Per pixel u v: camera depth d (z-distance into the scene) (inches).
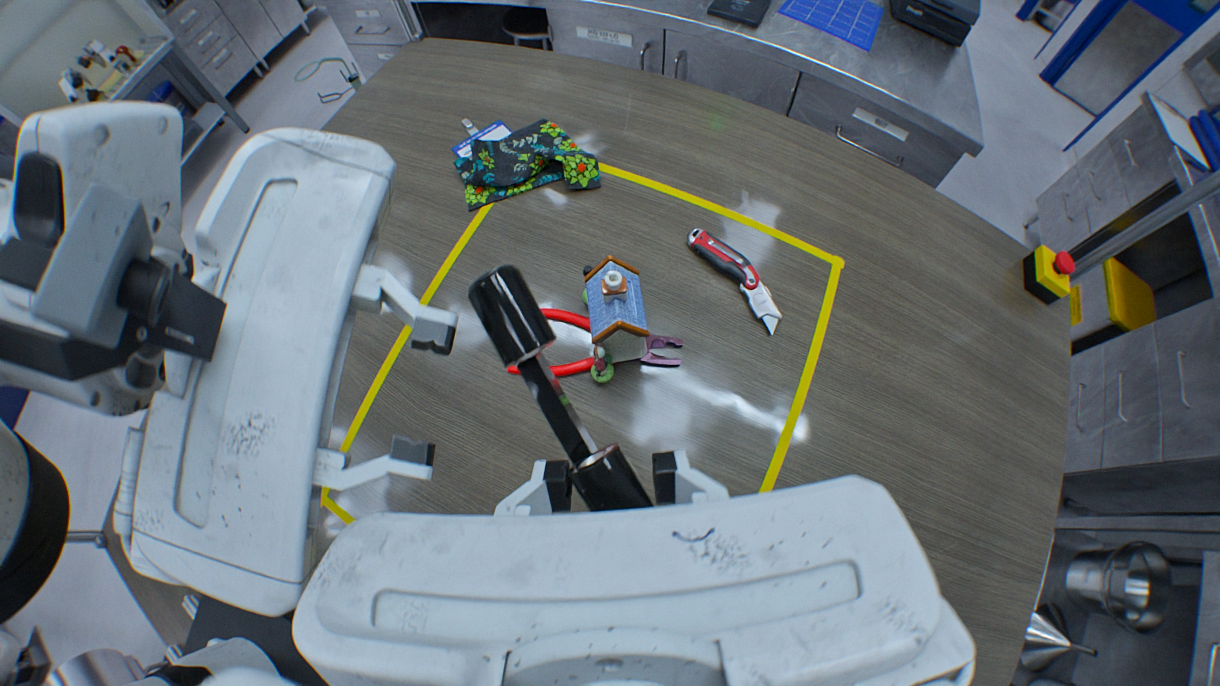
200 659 11.84
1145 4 43.37
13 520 2.93
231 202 4.95
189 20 62.17
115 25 48.16
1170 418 21.78
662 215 22.62
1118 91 62.69
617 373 19.91
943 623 3.28
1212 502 19.63
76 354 3.14
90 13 42.21
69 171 2.52
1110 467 27.56
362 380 20.50
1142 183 29.91
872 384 18.88
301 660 14.51
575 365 19.74
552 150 24.44
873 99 26.36
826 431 18.33
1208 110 23.16
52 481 4.00
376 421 19.73
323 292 5.66
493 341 6.87
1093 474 30.40
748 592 4.08
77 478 53.11
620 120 25.28
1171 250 30.58
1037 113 72.52
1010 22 90.79
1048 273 17.96
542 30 45.80
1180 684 16.87
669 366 19.87
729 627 3.69
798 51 26.72
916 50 27.42
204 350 4.27
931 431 17.77
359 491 18.56
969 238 21.35
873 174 23.17
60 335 2.96
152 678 9.09
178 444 4.15
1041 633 29.79
